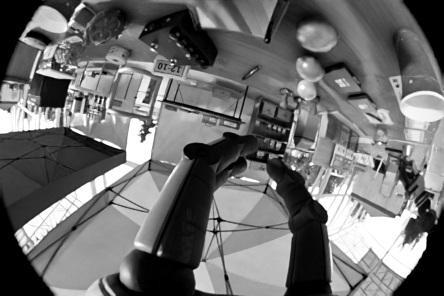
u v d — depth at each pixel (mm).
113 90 1364
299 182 78
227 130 2842
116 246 736
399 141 203
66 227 347
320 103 377
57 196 552
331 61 164
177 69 357
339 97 272
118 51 265
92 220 755
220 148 66
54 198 492
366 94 172
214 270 1194
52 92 170
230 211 2397
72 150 1866
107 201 1105
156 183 2445
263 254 1364
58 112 2280
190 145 59
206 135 2796
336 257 737
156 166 2693
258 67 303
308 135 2118
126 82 2324
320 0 59
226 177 94
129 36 212
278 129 2634
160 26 149
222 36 214
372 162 1658
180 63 293
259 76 365
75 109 1725
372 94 159
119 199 1372
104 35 110
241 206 2594
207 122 2304
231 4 94
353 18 51
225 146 70
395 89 82
